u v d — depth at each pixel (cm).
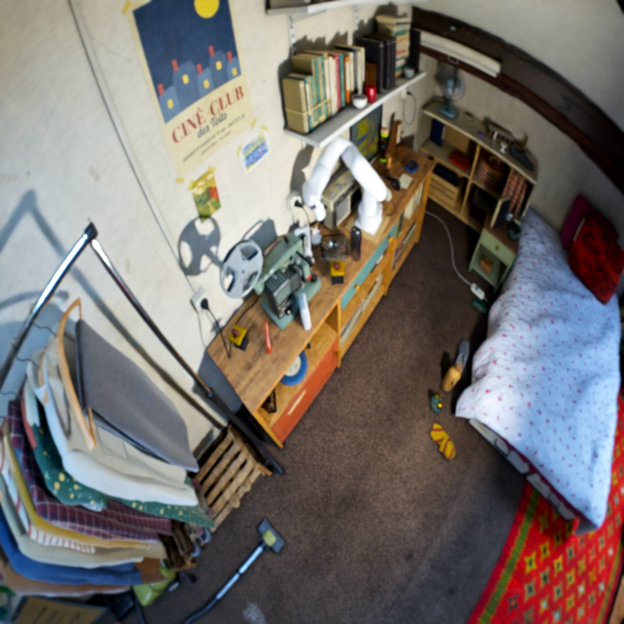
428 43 128.7
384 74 110.9
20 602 46.7
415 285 212.3
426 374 178.5
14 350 30.7
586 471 84.1
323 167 110.6
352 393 181.1
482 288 201.9
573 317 132.3
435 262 220.2
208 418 154.1
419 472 150.2
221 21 60.1
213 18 57.7
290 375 147.0
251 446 173.1
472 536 122.8
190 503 78.7
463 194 251.9
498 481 133.8
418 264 221.4
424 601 111.5
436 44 124.5
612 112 47.8
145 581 79.1
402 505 143.0
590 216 121.3
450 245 226.8
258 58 77.8
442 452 150.6
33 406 36.1
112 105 48.6
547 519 108.0
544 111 100.9
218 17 58.6
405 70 121.4
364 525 141.6
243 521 150.6
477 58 108.5
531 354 130.1
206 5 53.5
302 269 116.6
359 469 157.9
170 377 114.4
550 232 171.4
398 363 185.6
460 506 134.0
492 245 174.9
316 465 162.9
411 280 215.0
